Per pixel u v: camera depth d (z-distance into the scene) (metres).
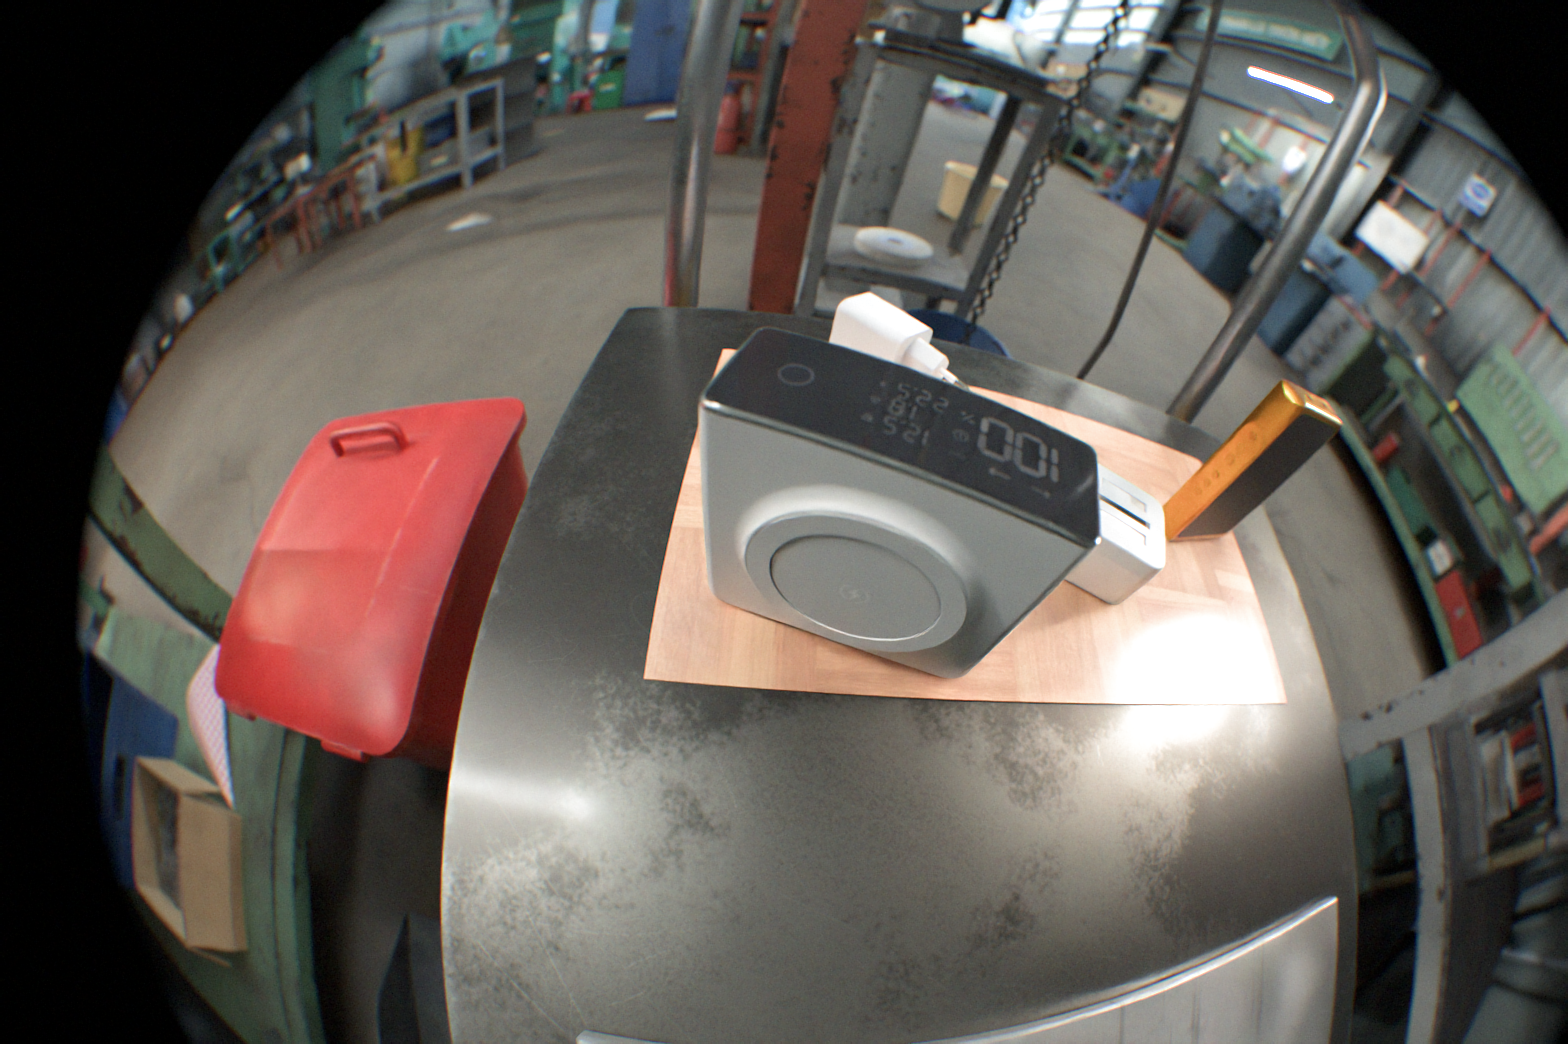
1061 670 0.213
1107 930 0.168
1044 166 0.453
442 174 1.228
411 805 0.498
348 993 0.311
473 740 0.145
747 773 0.168
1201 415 1.475
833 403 0.114
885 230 0.821
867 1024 0.138
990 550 0.126
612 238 1.204
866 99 0.666
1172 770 0.207
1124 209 3.712
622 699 0.167
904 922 0.157
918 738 0.187
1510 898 0.285
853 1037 0.135
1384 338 1.424
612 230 1.234
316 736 0.196
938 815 0.176
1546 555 0.826
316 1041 0.168
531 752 0.150
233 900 0.166
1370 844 0.486
